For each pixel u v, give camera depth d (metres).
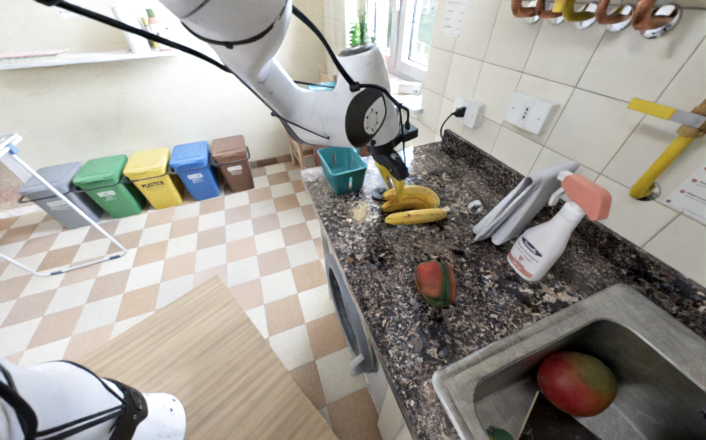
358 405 1.132
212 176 2.143
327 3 1.879
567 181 0.443
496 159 0.844
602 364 0.506
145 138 2.106
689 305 0.500
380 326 0.490
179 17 0.234
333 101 0.411
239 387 0.456
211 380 0.465
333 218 0.717
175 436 0.394
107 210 1.994
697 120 0.397
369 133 0.430
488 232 0.593
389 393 0.646
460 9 0.834
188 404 0.438
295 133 0.476
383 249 0.631
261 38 0.250
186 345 0.511
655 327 0.478
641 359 0.473
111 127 1.979
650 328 0.477
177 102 2.031
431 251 0.624
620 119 0.539
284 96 0.417
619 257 0.587
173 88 1.967
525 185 0.484
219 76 2.024
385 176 0.684
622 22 0.495
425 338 0.472
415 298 0.532
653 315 0.495
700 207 0.467
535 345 0.458
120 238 1.909
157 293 1.562
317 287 1.576
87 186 1.828
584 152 0.614
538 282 0.556
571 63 0.593
